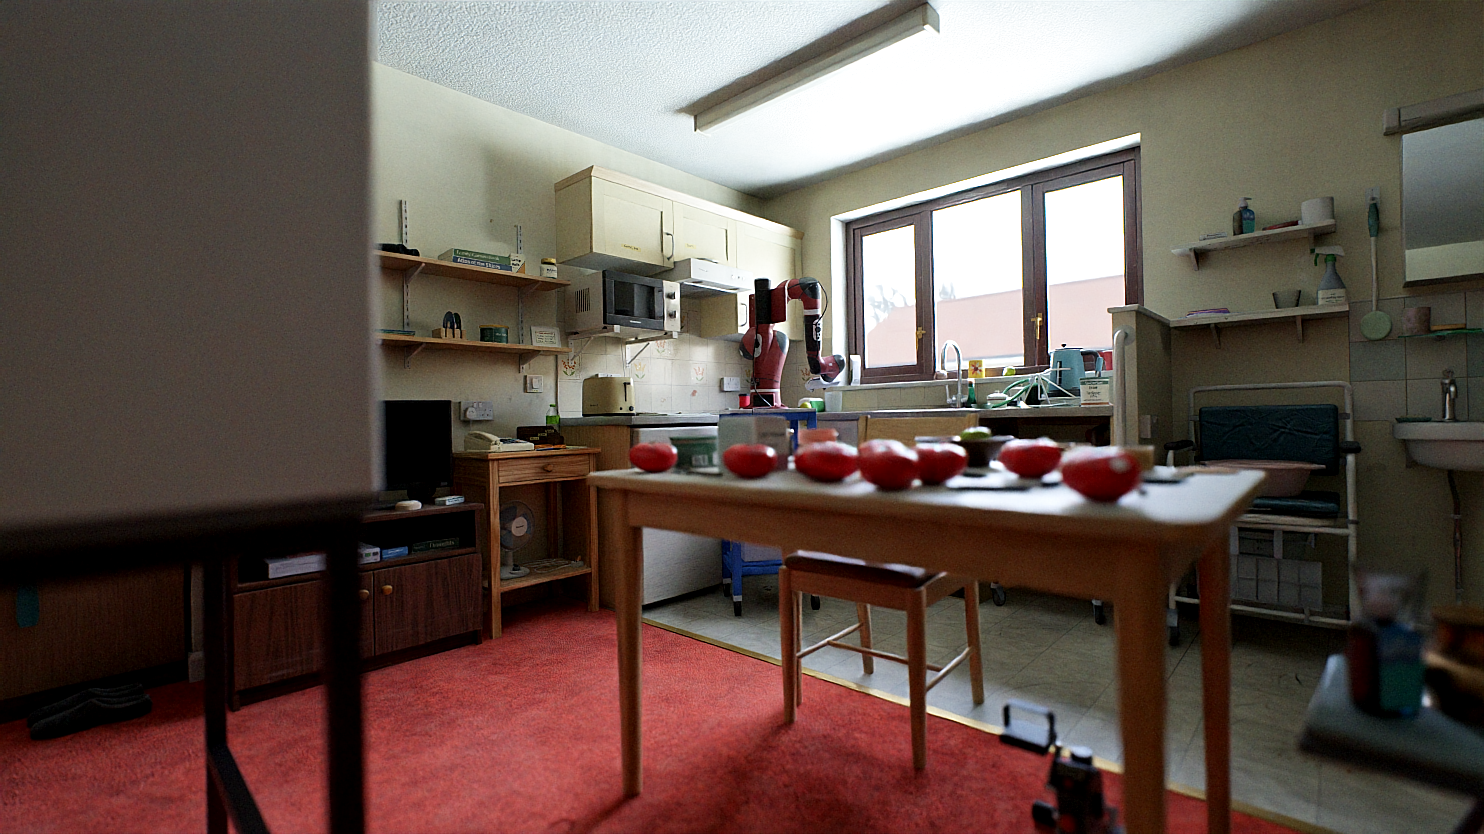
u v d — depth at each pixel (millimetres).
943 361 3286
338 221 661
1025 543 876
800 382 4262
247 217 607
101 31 539
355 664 679
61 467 518
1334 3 2410
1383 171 2408
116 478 541
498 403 3036
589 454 2925
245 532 615
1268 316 2483
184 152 575
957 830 1339
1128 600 786
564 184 3207
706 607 2955
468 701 2009
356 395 670
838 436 3367
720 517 1271
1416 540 2360
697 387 3963
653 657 2350
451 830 1373
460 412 2880
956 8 2395
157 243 562
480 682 2154
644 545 2867
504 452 2663
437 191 2847
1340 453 2496
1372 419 2430
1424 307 2268
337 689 667
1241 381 2700
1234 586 2262
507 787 1530
